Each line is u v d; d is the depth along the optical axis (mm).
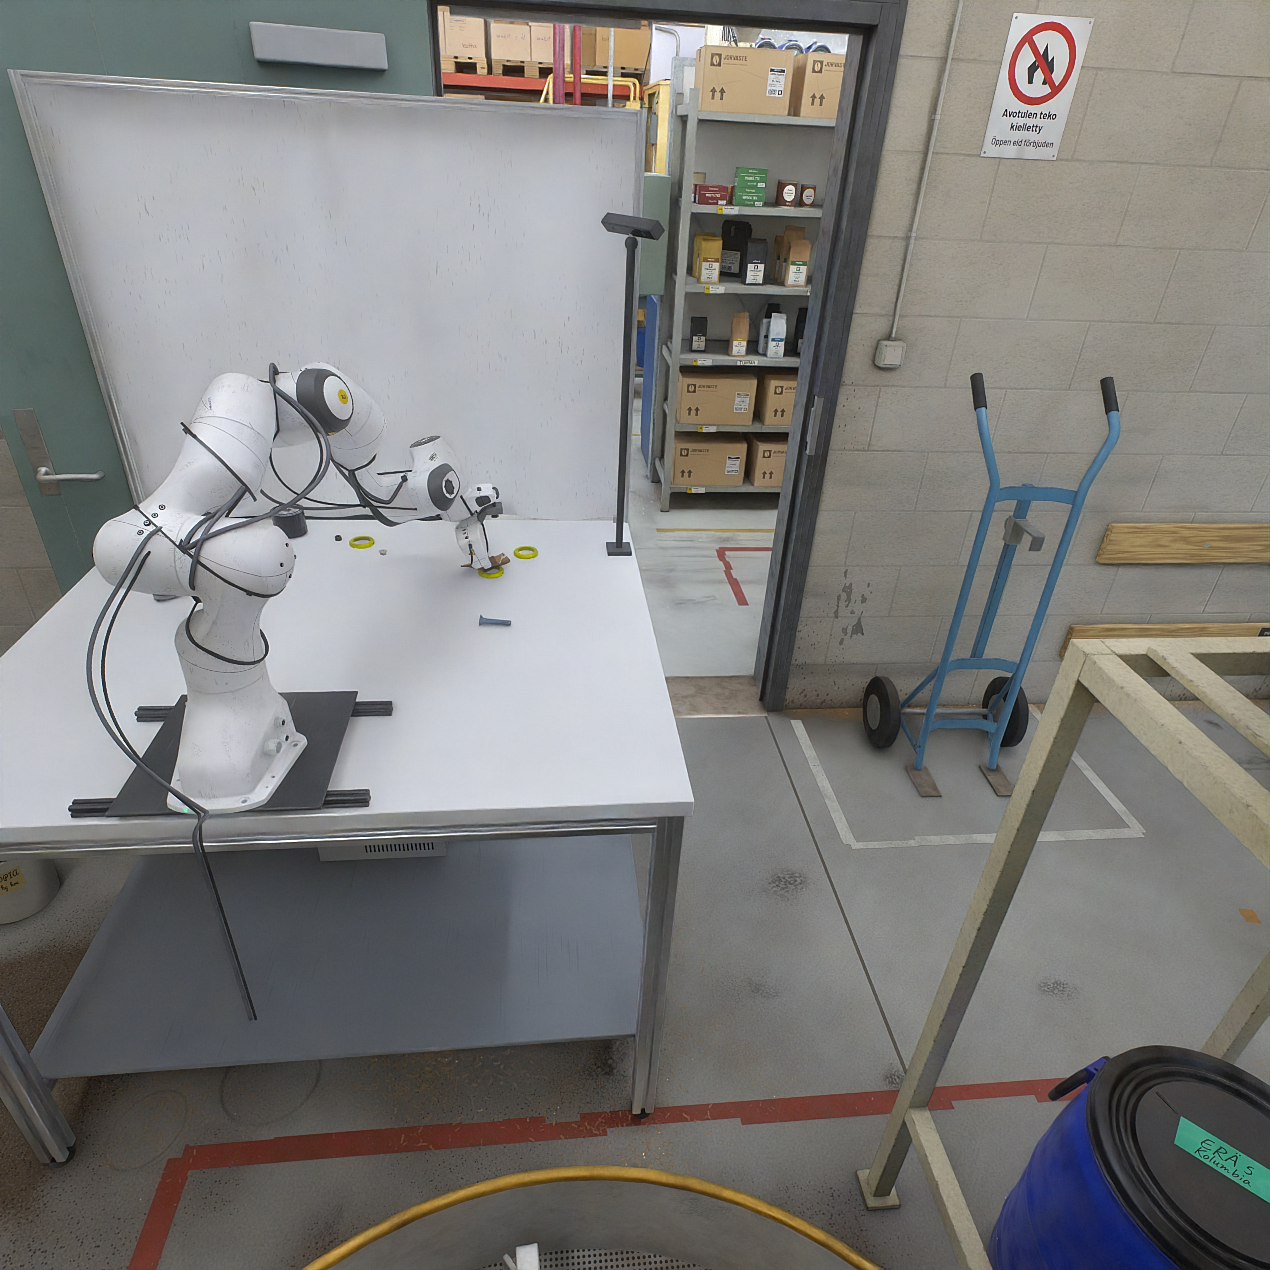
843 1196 1644
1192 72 2104
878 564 2770
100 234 1757
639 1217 902
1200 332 2462
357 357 1938
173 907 1883
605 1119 1749
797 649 2920
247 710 1202
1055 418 2559
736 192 3883
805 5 1940
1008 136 2135
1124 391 2535
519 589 1841
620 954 1828
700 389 4327
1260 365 2535
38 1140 1576
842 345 2363
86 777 1257
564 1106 1769
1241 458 2697
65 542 2107
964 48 2027
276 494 2107
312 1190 1609
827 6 1945
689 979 2051
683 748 2834
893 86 2053
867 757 2839
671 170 4168
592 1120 1746
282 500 2118
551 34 8425
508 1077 1818
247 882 1953
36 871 2092
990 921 1212
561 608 1776
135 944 1795
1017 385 2490
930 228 2234
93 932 2090
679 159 4147
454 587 1835
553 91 7509
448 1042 1634
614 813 1270
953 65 2043
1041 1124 1786
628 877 2020
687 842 2453
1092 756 2903
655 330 4793
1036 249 2290
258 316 1878
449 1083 1800
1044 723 1051
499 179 1784
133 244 1763
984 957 1257
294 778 1238
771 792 2661
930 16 1986
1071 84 2088
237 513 2102
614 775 1317
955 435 2555
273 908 1892
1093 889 2370
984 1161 1714
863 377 2430
